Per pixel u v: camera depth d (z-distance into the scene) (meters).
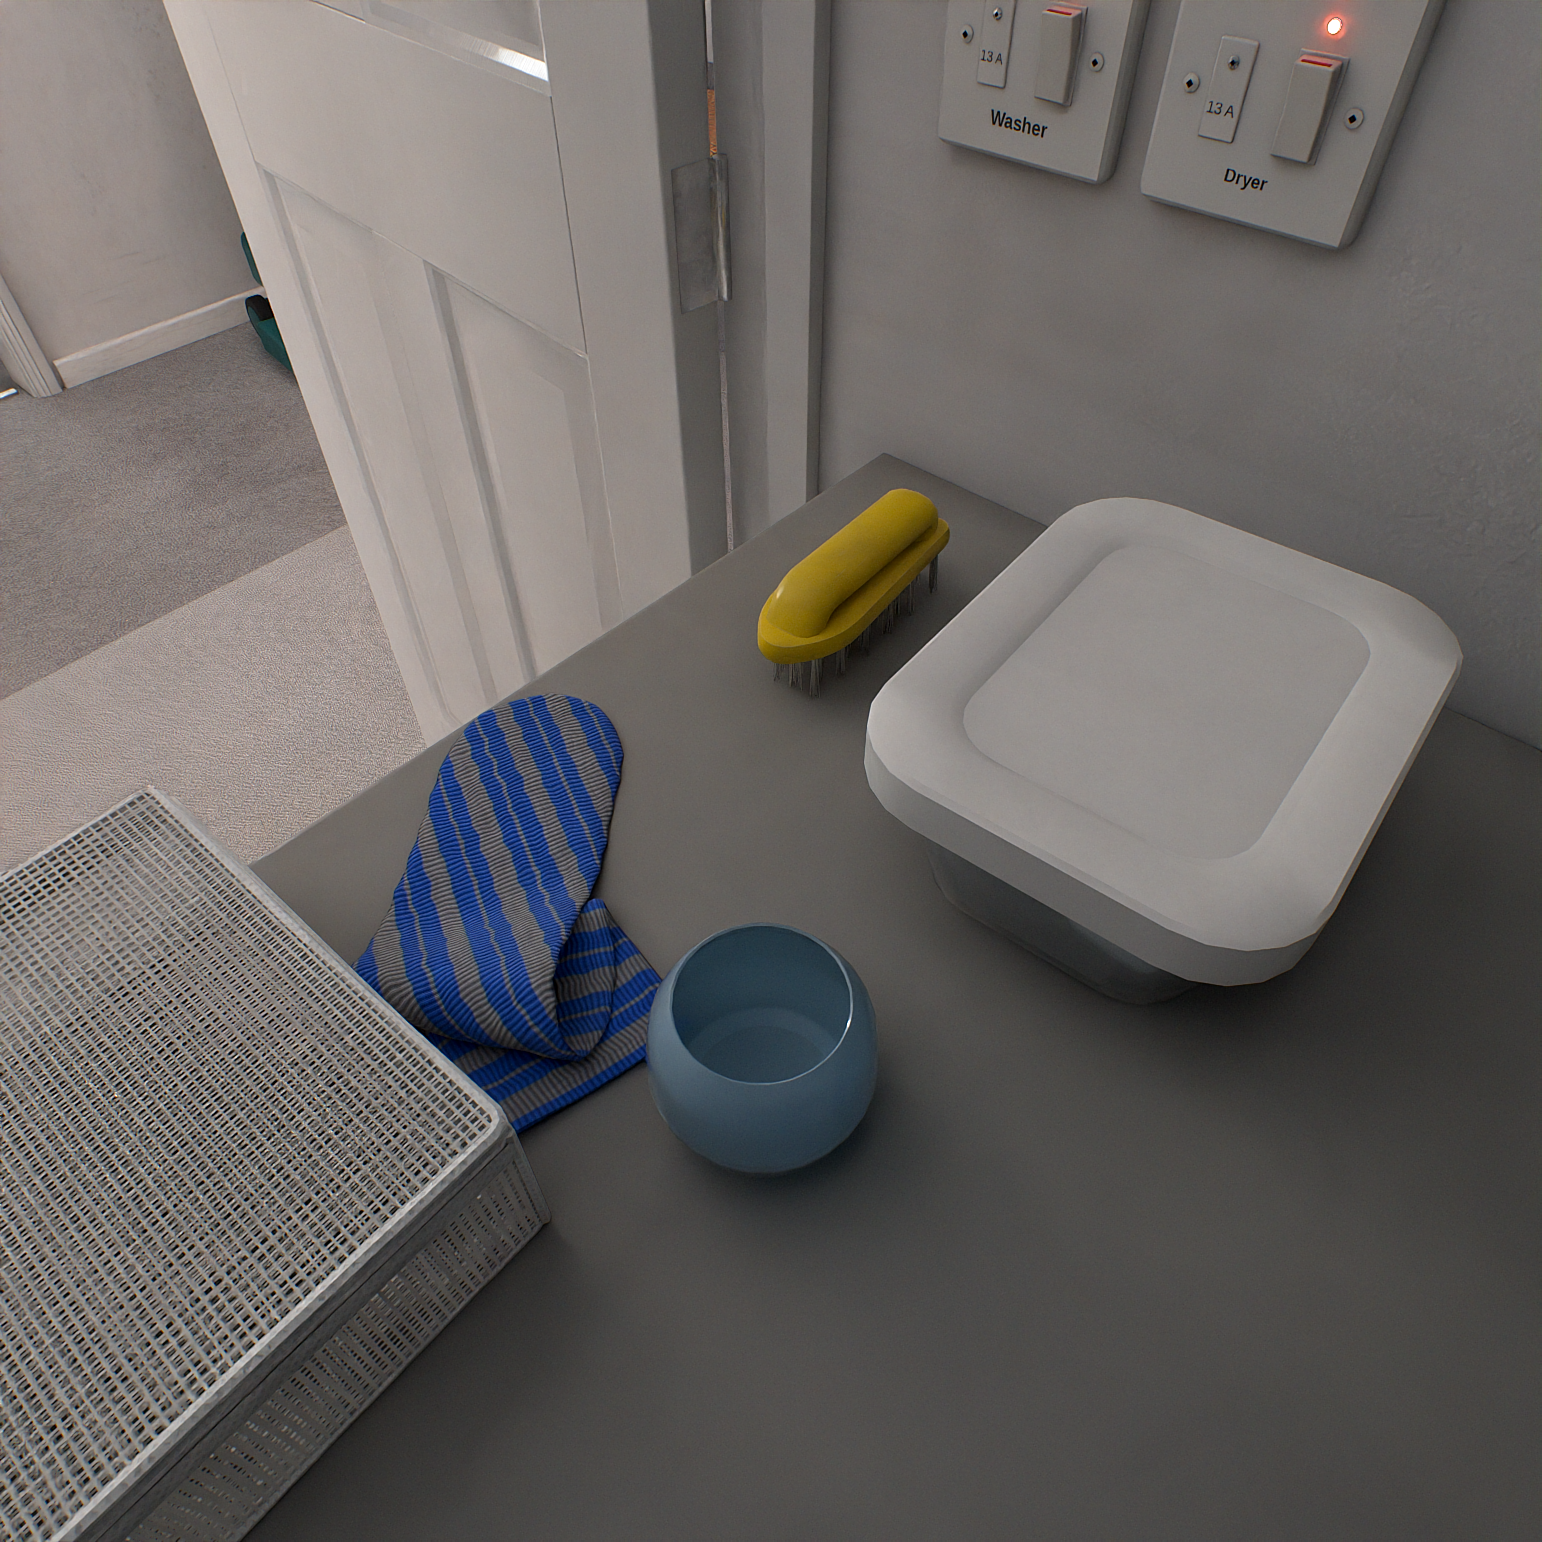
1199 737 0.344
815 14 0.479
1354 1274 0.312
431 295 0.826
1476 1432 0.285
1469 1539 0.269
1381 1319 0.304
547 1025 0.340
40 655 1.875
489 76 0.625
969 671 0.362
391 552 1.257
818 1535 0.271
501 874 0.408
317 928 0.395
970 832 0.324
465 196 0.713
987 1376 0.295
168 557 2.065
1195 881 0.302
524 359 0.777
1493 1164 0.333
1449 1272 0.312
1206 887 0.301
